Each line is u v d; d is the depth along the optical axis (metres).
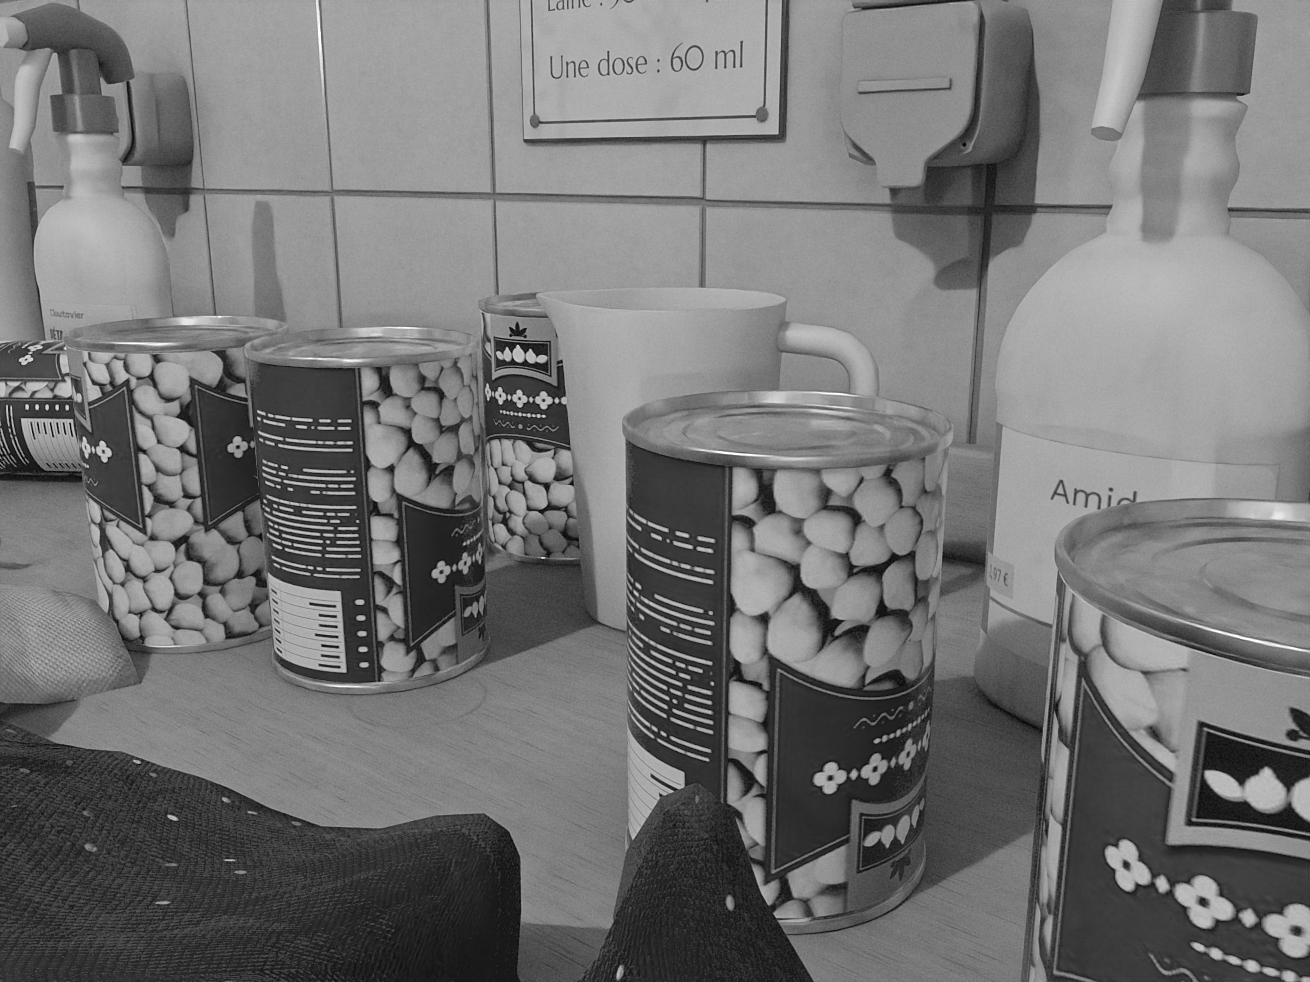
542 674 0.411
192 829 0.244
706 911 0.152
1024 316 0.355
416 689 0.399
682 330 0.406
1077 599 0.175
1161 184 0.325
